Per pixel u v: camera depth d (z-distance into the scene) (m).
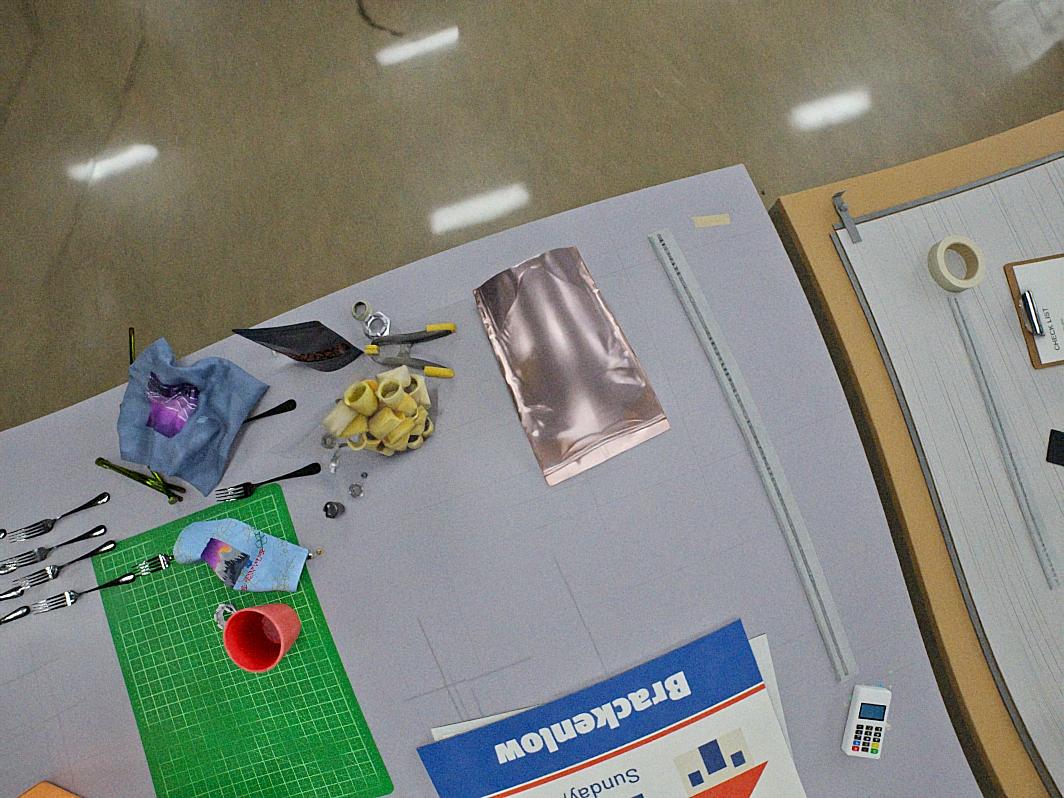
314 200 1.803
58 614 0.775
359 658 0.770
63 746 0.752
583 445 0.798
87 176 1.828
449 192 1.801
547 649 0.772
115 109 1.860
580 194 1.798
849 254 0.832
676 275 0.830
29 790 0.722
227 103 1.858
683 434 0.806
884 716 0.735
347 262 1.775
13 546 0.788
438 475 0.800
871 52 1.875
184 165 1.829
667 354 0.819
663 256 0.833
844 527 0.788
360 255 1.777
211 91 1.865
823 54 1.873
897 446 0.802
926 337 0.816
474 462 0.802
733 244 0.839
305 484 0.799
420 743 0.755
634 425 0.804
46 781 0.746
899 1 1.901
